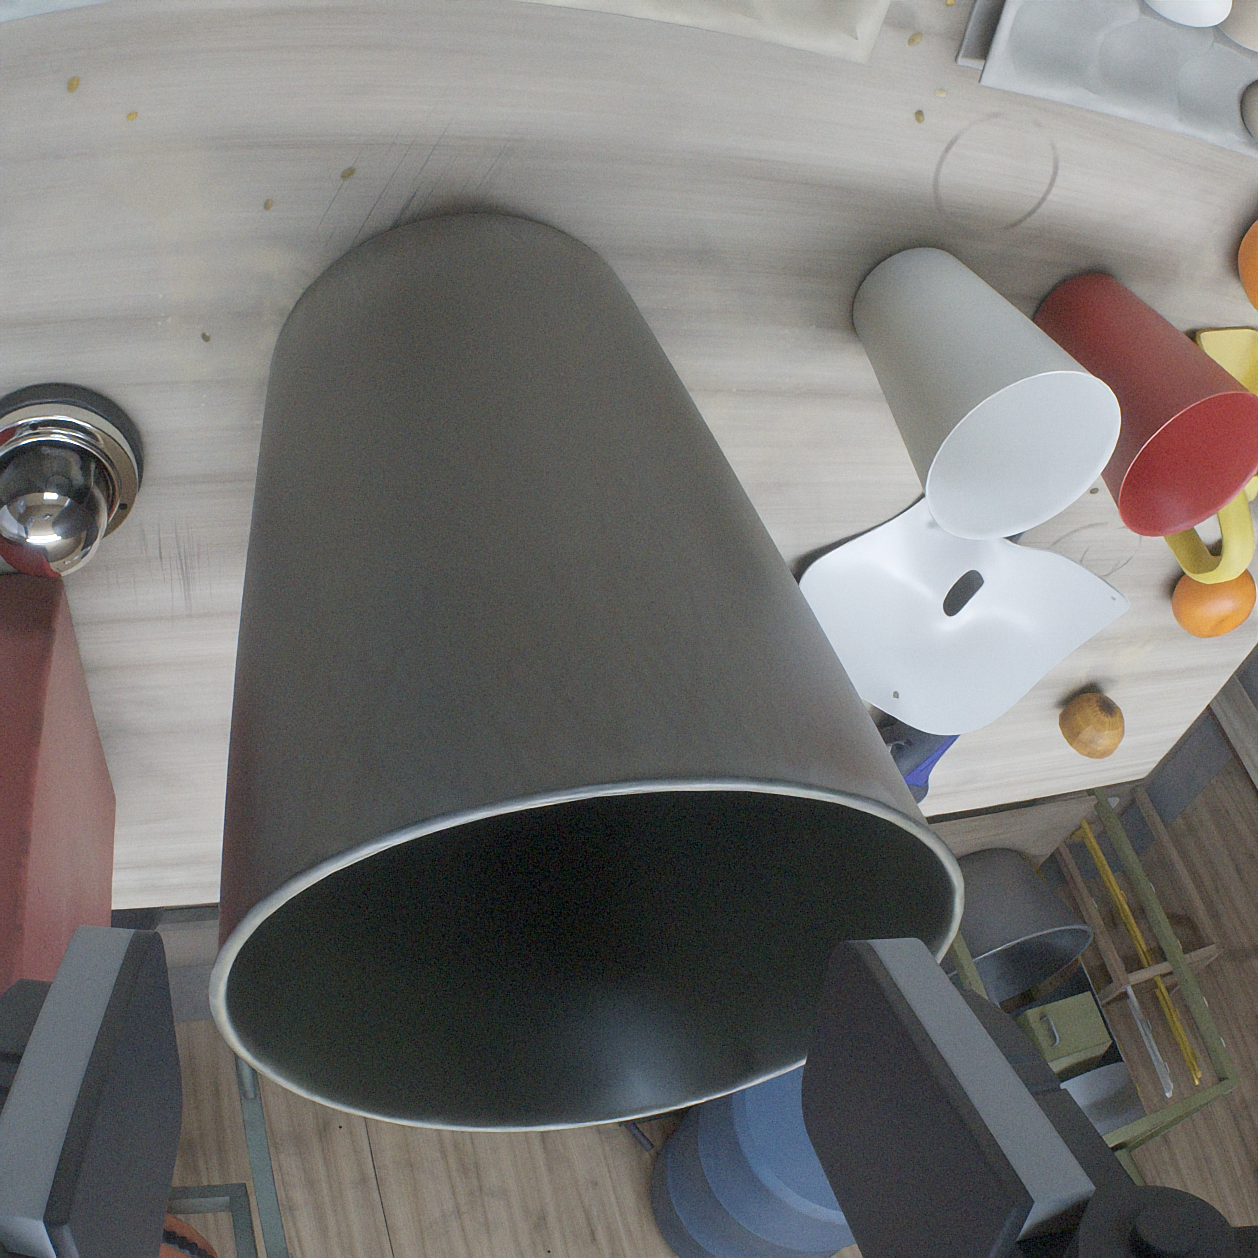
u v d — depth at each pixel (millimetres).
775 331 525
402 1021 385
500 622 255
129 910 2108
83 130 358
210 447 493
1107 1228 60
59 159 363
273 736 261
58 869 477
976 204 490
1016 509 496
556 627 255
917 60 423
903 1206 80
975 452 513
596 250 467
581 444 316
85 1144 61
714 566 299
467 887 447
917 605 676
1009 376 422
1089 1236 59
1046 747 947
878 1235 83
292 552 307
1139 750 1013
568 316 382
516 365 343
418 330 361
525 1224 2407
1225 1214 2645
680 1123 2403
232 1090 2468
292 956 341
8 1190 55
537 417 322
